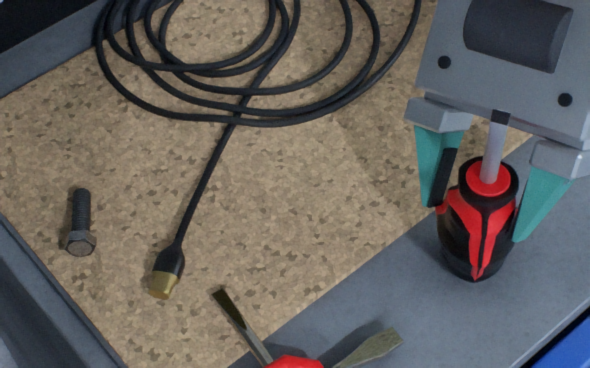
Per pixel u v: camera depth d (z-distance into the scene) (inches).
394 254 19.28
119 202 20.07
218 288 18.76
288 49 22.55
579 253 19.16
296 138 20.94
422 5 23.28
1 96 22.17
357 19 23.07
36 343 24.32
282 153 20.70
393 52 22.17
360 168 20.40
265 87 21.86
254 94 21.39
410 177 20.21
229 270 19.00
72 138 21.14
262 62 22.15
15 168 20.69
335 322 18.41
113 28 23.38
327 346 18.12
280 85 21.88
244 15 23.27
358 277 18.99
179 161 20.66
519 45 16.24
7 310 25.92
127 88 21.97
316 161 20.55
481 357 17.88
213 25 23.10
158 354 17.96
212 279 18.89
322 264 19.01
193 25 23.12
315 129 21.07
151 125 21.29
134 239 19.51
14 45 23.02
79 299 18.71
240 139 20.97
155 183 20.33
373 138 20.87
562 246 19.27
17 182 20.47
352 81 21.65
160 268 18.51
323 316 18.50
